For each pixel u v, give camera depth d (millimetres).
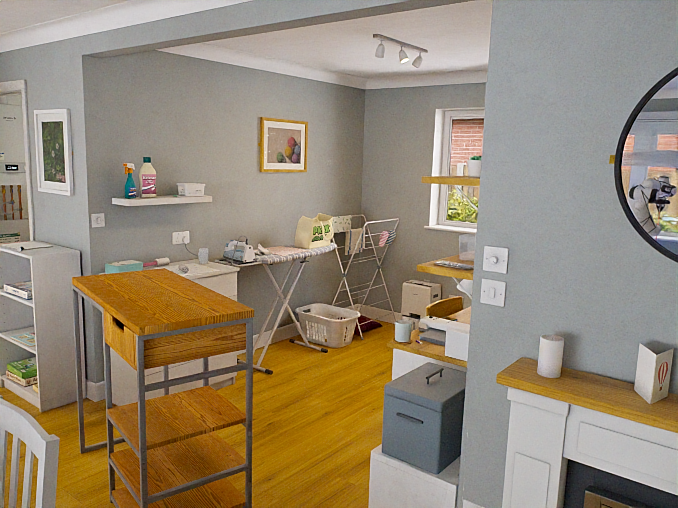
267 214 4830
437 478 2231
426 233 5435
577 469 1781
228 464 2593
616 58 1653
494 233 1942
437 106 5217
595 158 1718
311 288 5411
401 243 5621
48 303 3557
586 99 1715
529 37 1798
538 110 1806
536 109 1809
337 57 4426
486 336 2003
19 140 5208
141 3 2927
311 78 5037
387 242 5487
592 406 1581
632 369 1719
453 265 2177
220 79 4268
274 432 3438
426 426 2252
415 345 2815
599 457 1663
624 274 1703
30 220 4066
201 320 2325
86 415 3586
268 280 4940
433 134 5273
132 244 3864
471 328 2035
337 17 2319
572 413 1704
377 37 3536
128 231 3828
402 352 2823
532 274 1876
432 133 5278
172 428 2454
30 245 3779
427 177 2144
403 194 5545
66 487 2818
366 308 5960
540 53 1783
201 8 2719
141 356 2208
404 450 2332
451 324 2945
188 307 2470
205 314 2371
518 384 1708
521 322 1918
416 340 2862
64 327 3657
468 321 3262
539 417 1760
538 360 1756
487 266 1962
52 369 3630
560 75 1753
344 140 5522
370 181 5768
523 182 1861
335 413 3716
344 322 4931
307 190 5191
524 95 1828
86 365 3829
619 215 1694
